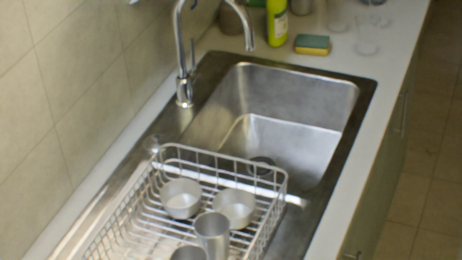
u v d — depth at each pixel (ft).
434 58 11.498
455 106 10.435
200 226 4.463
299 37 6.478
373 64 6.248
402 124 6.515
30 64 4.332
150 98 6.035
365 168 5.175
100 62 5.140
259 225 4.810
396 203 8.913
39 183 4.699
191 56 5.861
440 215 8.682
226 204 4.896
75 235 4.797
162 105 5.944
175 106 5.909
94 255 4.670
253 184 5.106
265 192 5.045
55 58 4.581
